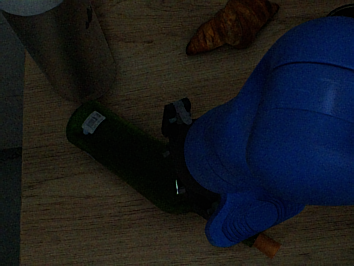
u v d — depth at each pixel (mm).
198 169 418
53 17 601
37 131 791
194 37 797
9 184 1564
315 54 268
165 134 565
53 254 718
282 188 271
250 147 279
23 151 780
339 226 695
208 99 783
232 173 369
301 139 255
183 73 804
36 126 794
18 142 1572
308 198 272
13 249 1488
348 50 263
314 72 264
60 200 746
